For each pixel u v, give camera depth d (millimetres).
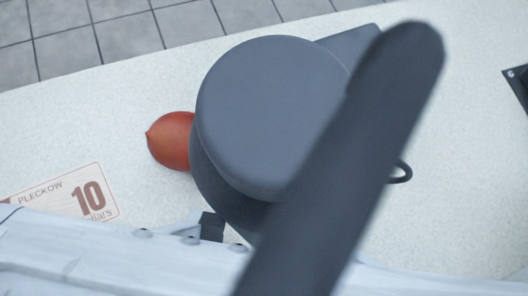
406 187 515
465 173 531
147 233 157
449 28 620
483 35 624
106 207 467
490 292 153
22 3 1669
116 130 503
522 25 644
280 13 1774
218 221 201
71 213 460
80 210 462
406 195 511
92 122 504
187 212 476
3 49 1578
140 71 536
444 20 625
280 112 162
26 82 1535
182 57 550
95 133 499
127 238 154
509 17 647
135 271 136
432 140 544
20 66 1558
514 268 489
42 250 137
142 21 1689
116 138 499
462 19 631
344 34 482
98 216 462
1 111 496
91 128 501
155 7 1722
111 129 503
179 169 461
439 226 500
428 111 560
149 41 1656
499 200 522
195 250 154
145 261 142
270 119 161
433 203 511
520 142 558
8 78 1533
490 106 575
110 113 510
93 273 131
